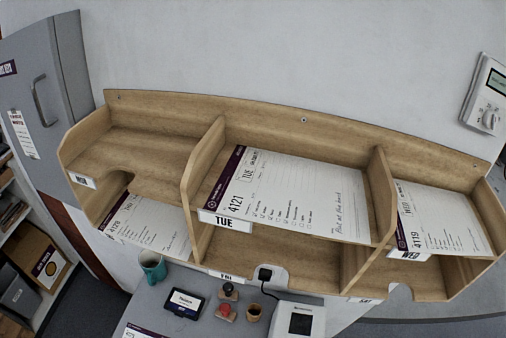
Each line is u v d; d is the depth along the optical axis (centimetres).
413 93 28.4
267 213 29.2
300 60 30.5
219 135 36.8
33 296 95.3
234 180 33.4
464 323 110.1
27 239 101.9
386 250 42.4
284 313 53.0
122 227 43.3
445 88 26.0
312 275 38.6
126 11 29.9
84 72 37.4
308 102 34.1
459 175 32.4
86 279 134.8
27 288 91.0
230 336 59.2
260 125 37.4
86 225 82.2
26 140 45.5
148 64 35.6
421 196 32.8
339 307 72.8
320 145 37.0
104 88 40.3
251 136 39.0
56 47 28.6
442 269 37.3
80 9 30.1
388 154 34.6
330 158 37.9
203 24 30.0
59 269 116.7
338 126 34.2
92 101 42.2
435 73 25.4
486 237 25.7
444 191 34.1
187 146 39.4
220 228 45.6
